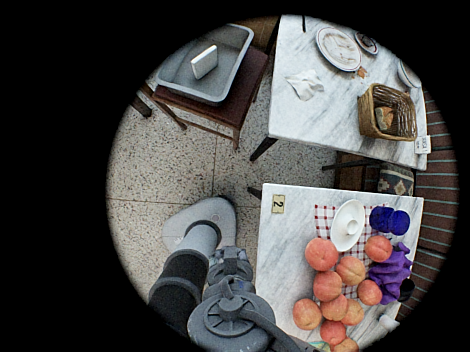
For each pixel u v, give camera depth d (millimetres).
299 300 420
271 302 406
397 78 514
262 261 390
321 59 405
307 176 1251
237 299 97
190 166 979
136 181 876
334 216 431
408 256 594
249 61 618
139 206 890
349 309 423
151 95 526
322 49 387
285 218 402
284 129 385
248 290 132
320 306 416
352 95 446
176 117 775
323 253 362
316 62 401
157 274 942
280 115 380
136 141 857
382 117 453
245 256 219
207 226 762
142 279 906
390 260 461
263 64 638
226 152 1045
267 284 399
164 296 278
